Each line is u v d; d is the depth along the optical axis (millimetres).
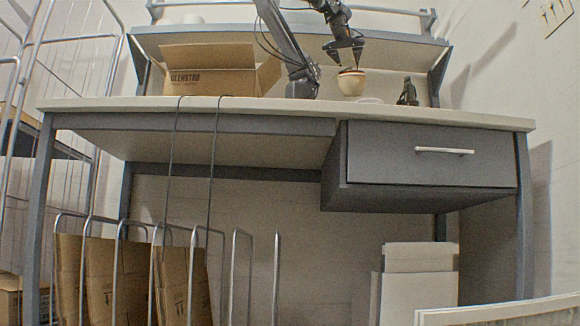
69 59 1767
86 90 1720
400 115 909
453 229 1550
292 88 1017
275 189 1599
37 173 911
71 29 1814
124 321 1050
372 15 1800
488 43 1290
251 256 1411
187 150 1344
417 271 998
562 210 841
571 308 591
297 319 1472
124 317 1057
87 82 1730
